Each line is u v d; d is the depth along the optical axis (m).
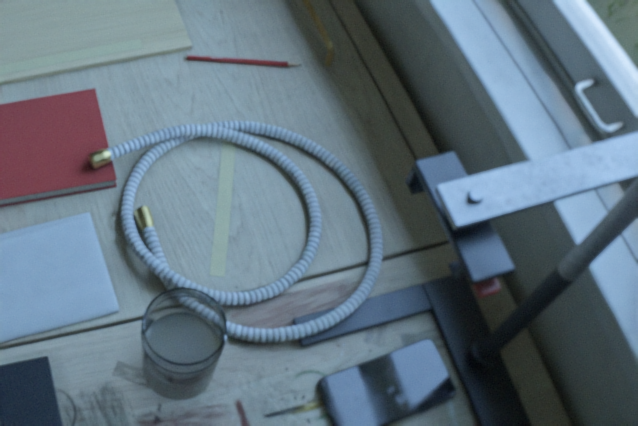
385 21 1.114
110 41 1.098
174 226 0.938
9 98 1.056
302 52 1.092
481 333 0.834
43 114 1.015
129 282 0.898
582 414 0.789
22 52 1.091
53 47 1.094
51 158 0.975
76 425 0.804
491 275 0.434
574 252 0.606
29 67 1.074
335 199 0.953
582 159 0.454
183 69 1.078
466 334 0.835
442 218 0.458
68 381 0.832
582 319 0.771
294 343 0.849
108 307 0.873
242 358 0.842
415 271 0.894
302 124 1.020
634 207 0.524
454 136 0.987
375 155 0.989
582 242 0.594
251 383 0.825
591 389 0.768
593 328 0.753
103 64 1.082
